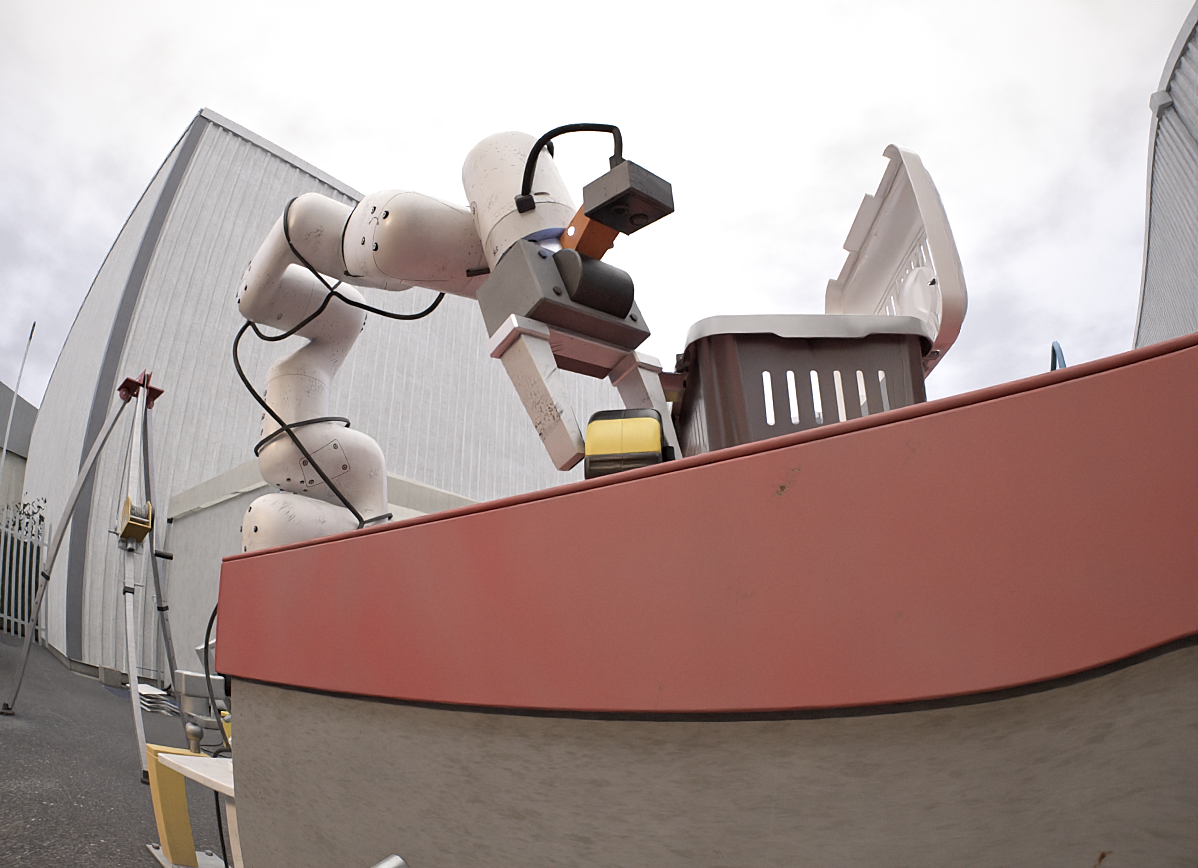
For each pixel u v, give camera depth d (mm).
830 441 186
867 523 173
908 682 154
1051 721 132
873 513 173
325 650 308
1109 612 125
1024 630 139
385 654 279
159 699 4238
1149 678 114
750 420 466
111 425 2644
